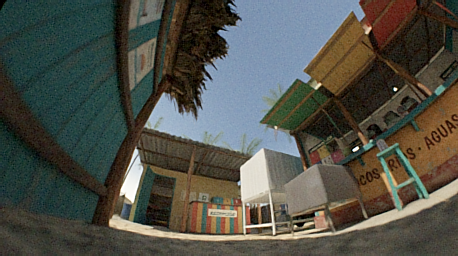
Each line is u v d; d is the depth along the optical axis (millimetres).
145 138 3879
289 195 1633
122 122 1014
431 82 1347
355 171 1545
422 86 771
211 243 1179
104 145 783
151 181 4557
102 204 756
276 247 823
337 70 1621
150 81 1410
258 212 3709
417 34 998
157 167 5164
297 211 1409
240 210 3900
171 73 2043
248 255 617
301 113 2393
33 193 198
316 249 518
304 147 2789
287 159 3077
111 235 595
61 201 358
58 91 293
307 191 1326
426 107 721
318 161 2275
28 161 188
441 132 558
